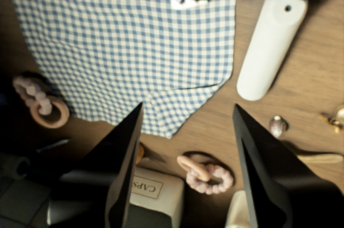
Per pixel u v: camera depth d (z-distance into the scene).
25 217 0.726
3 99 0.581
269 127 0.423
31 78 0.513
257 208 0.151
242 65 0.373
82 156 0.636
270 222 0.148
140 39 0.391
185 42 0.374
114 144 0.142
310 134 0.413
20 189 0.774
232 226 0.501
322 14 0.306
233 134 0.458
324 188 0.116
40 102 0.496
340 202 0.112
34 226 0.713
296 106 0.389
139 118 0.164
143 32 0.383
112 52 0.420
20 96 0.557
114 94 0.477
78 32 0.412
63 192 0.111
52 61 0.468
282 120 0.408
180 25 0.360
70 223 0.111
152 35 0.381
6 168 0.680
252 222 0.154
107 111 0.508
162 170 0.581
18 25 0.440
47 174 0.669
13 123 0.629
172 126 0.469
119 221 0.147
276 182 0.123
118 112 0.503
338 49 0.324
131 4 0.358
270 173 0.130
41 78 0.505
